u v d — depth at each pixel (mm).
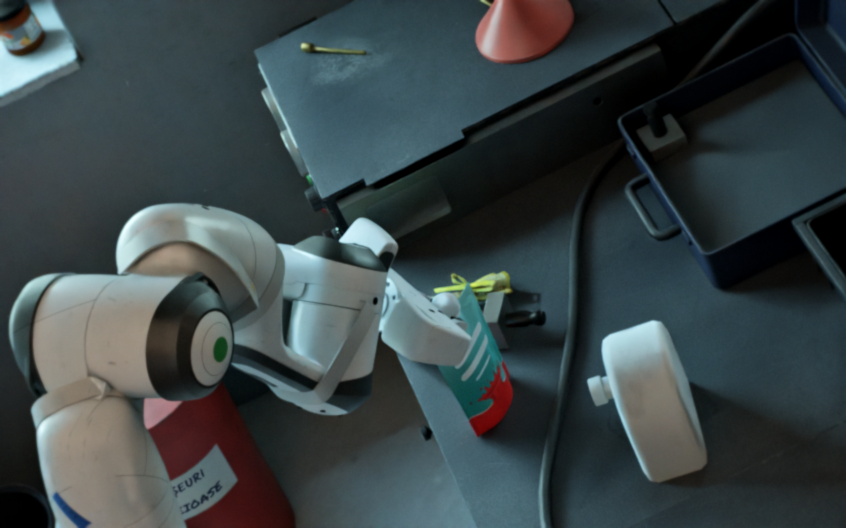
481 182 3115
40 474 4061
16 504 3755
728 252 2851
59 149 3671
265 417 4067
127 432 2156
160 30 3596
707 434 2748
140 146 3713
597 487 2750
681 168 3027
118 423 2151
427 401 2935
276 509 3803
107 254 3821
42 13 3663
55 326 2182
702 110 3087
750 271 2882
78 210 3752
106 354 2155
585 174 3117
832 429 2686
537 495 2772
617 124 3125
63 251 3791
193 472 3618
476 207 3138
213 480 3651
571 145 3123
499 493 2794
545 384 2887
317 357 2500
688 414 2661
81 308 2173
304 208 3885
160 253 2221
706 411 2772
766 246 2864
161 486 2197
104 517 2167
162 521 2202
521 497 2778
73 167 3699
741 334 2835
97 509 2162
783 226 2853
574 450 2800
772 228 2849
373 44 3268
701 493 2683
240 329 2338
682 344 2856
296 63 3297
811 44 3031
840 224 2824
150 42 3604
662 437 2673
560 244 3044
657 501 2706
